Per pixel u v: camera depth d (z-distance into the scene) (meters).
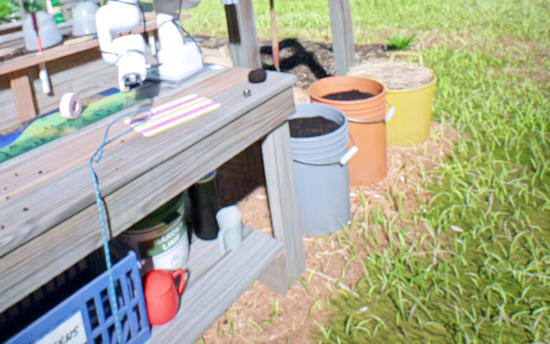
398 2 4.983
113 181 0.724
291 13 5.396
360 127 1.499
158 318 0.895
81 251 0.686
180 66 1.286
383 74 1.858
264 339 0.994
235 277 1.028
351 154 1.288
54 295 1.045
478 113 1.837
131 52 1.056
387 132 1.775
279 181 1.109
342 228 1.331
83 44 2.399
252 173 1.680
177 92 1.152
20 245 0.618
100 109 1.109
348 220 1.355
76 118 1.068
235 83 1.151
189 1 1.222
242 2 1.572
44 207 0.671
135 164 0.771
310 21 4.715
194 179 0.867
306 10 5.419
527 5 3.693
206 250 1.141
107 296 1.025
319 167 1.277
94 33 3.480
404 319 0.974
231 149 0.949
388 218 1.331
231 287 0.999
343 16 2.137
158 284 0.915
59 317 0.757
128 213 0.752
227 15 1.617
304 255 1.187
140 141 0.869
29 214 0.657
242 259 1.085
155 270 0.962
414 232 1.214
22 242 0.613
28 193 0.725
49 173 0.788
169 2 1.271
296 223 1.161
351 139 1.515
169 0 1.269
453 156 1.591
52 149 0.898
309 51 3.524
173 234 1.043
